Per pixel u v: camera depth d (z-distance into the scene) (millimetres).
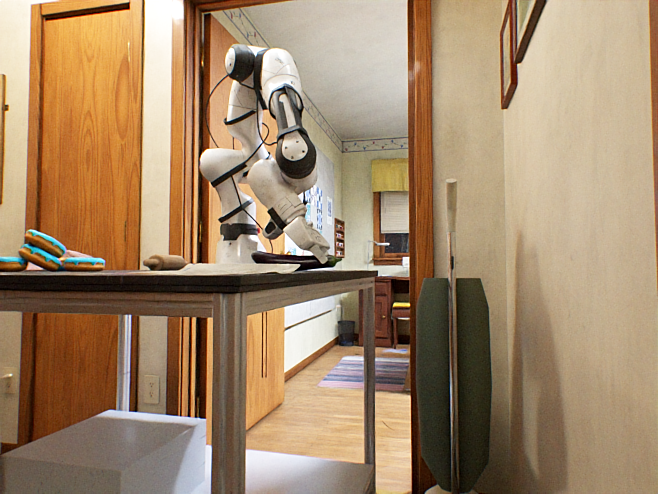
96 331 1993
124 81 2018
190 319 1948
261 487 1310
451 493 1341
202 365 2005
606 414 661
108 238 2001
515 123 1393
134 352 1927
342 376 3549
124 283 597
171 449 1198
